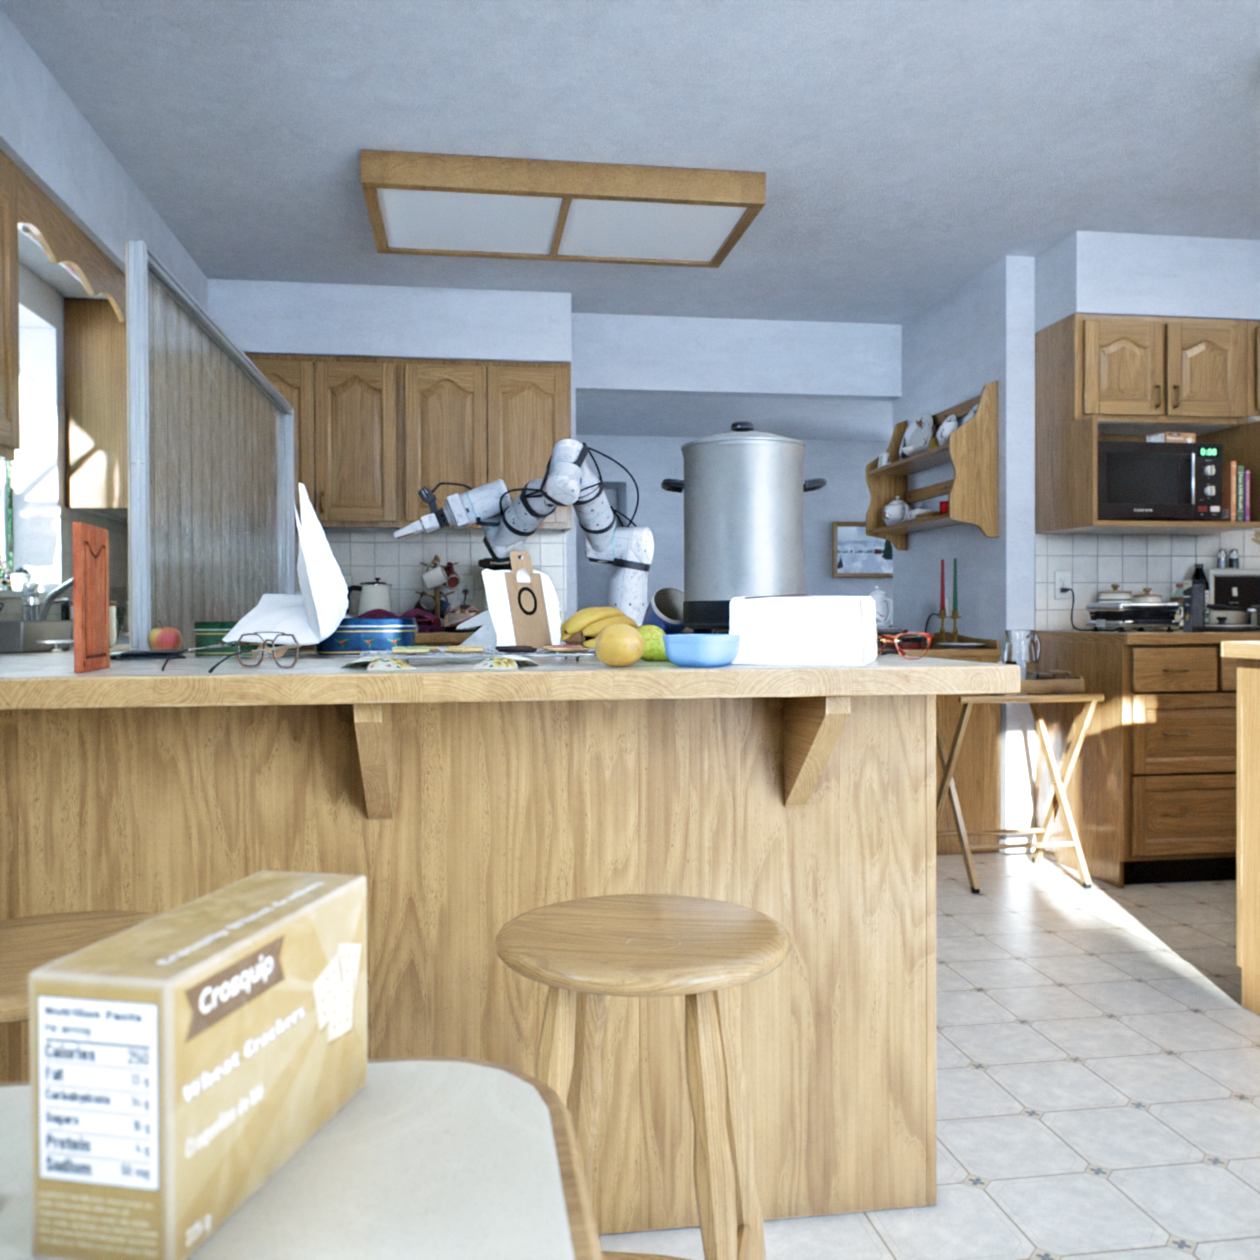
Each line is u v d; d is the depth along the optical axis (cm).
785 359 545.0
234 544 329.6
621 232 390.6
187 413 277.1
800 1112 179.7
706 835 176.9
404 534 333.5
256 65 289.9
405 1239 43.2
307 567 186.8
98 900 163.2
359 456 483.5
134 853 163.9
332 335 480.2
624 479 896.0
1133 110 318.2
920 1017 182.6
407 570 517.8
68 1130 41.6
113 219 344.9
